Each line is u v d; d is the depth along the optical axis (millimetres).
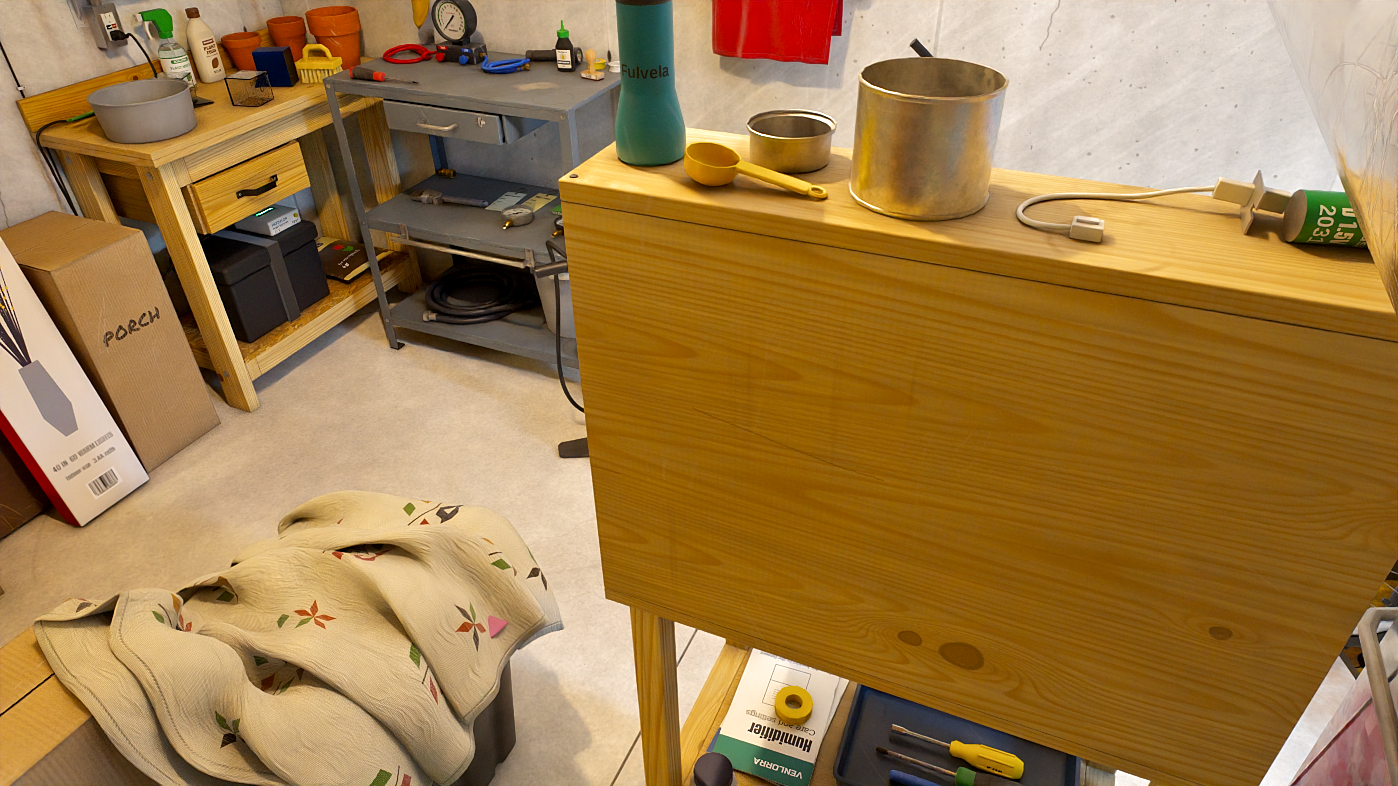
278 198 2545
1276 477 585
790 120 730
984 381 634
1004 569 718
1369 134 231
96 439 2252
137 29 2480
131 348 2295
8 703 1050
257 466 2441
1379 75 229
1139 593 678
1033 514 678
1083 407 614
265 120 2413
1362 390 534
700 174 656
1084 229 584
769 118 724
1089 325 581
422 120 2346
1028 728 806
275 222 2662
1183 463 606
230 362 2546
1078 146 2153
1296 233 568
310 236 2747
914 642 805
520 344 2701
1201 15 1913
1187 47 1955
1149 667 712
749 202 647
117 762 1080
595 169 705
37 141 2259
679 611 920
